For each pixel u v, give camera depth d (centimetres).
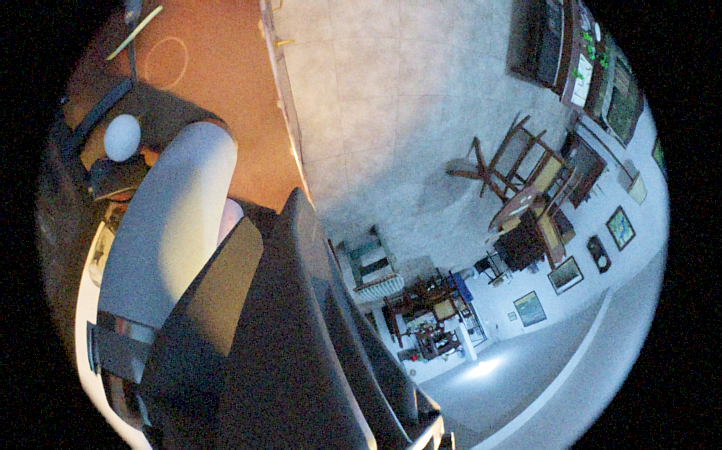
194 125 13.2
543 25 30.6
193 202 9.7
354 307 6.2
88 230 6.6
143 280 5.0
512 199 83.9
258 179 23.7
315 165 105.5
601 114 54.6
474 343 476.7
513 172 156.6
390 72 74.1
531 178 104.8
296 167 24.2
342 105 82.9
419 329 309.6
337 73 70.2
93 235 7.4
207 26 8.2
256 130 18.8
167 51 7.8
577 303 148.2
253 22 9.9
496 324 379.8
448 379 290.6
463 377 258.4
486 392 149.3
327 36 55.9
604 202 101.5
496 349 312.2
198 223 9.7
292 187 26.4
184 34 7.5
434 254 263.6
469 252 320.9
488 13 44.9
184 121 14.4
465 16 49.5
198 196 10.3
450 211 183.8
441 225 201.0
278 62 32.3
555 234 109.8
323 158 103.5
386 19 52.9
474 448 47.8
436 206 169.4
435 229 203.8
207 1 5.9
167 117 13.0
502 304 360.7
